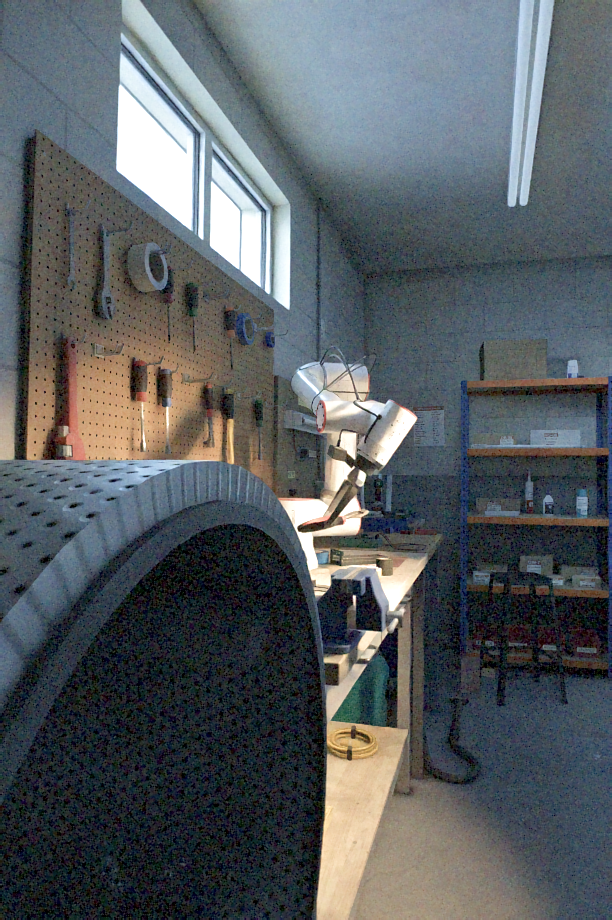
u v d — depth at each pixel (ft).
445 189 10.626
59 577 0.986
